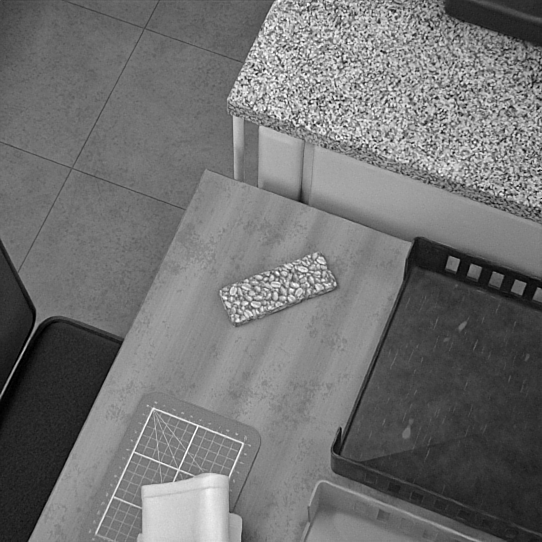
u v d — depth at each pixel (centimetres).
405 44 149.0
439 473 144.9
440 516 143.5
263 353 150.7
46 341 182.9
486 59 148.3
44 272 237.0
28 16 258.1
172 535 134.2
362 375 149.7
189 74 253.1
